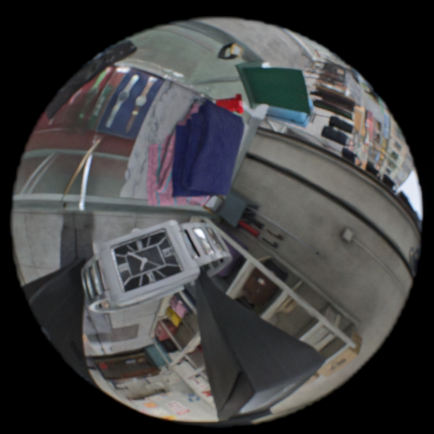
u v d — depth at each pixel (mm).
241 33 746
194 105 296
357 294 975
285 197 1535
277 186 1592
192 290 1861
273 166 1784
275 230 1601
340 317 1047
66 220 961
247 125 420
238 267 1705
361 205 924
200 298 71
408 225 541
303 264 1388
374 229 1022
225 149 347
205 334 61
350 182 983
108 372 1933
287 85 253
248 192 1822
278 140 1413
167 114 282
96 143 219
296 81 225
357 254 1035
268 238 1650
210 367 52
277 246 1518
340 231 1165
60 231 947
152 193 354
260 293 1334
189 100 288
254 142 1594
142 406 1266
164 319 2516
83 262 77
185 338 2569
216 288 67
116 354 2478
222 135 329
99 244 1289
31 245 699
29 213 617
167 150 313
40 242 795
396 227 665
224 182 395
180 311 2186
